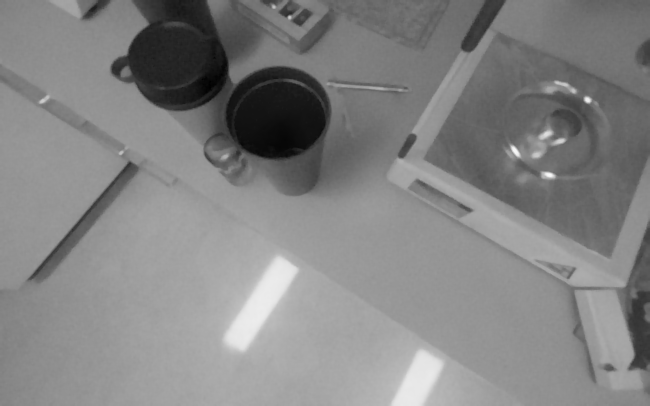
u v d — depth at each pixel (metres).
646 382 0.323
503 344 0.338
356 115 0.417
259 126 0.325
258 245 1.267
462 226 0.374
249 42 0.452
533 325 0.343
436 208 0.381
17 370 1.145
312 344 1.162
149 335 1.175
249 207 0.383
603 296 0.328
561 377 0.329
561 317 0.345
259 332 1.175
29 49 0.451
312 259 0.365
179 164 0.399
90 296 1.216
